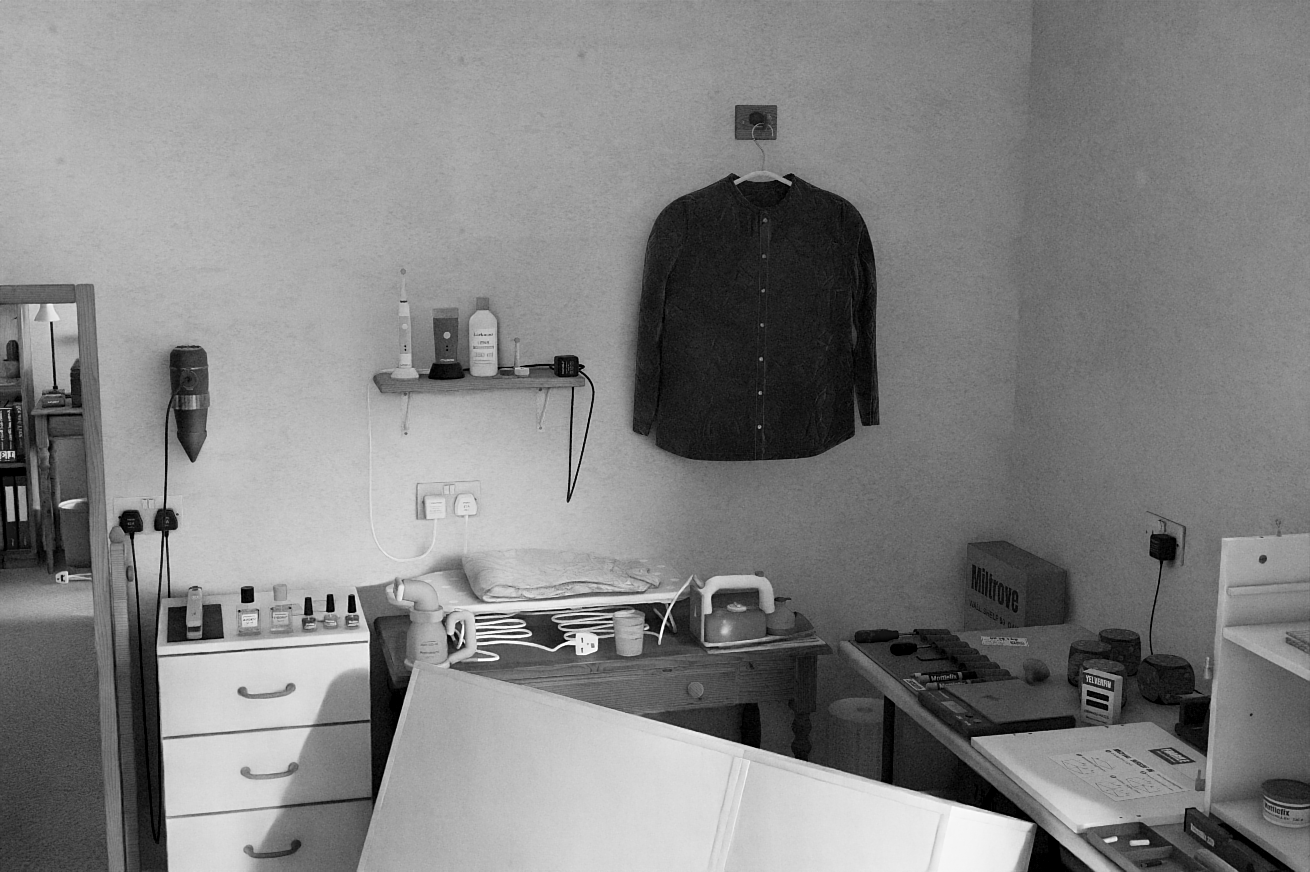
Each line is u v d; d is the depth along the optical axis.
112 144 3.491
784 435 3.902
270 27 3.531
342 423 3.718
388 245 3.675
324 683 3.402
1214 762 2.667
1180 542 3.430
